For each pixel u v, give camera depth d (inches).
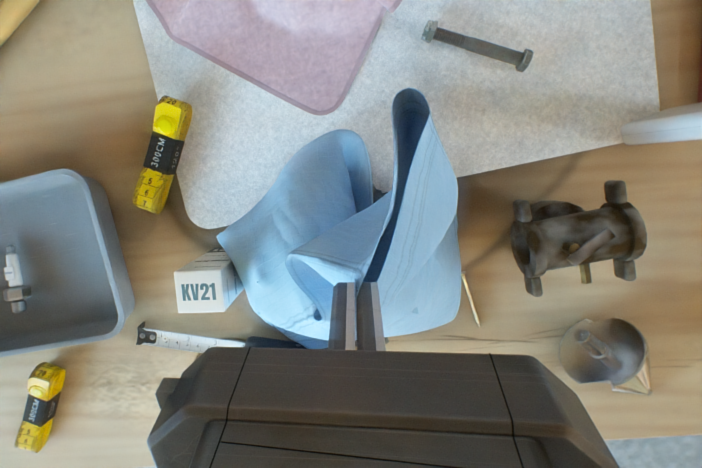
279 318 11.09
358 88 13.36
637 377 11.75
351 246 8.94
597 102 12.54
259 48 13.50
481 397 4.00
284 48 13.39
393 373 4.36
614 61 12.30
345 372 4.43
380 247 10.00
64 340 14.80
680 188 12.80
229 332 15.56
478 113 13.02
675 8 12.04
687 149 12.60
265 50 13.48
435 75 13.00
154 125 13.49
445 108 13.12
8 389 17.26
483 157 13.22
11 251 15.71
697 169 12.65
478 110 13.01
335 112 13.58
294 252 9.42
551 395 3.96
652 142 11.53
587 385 14.17
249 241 11.80
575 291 13.71
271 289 10.90
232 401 4.23
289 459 3.73
